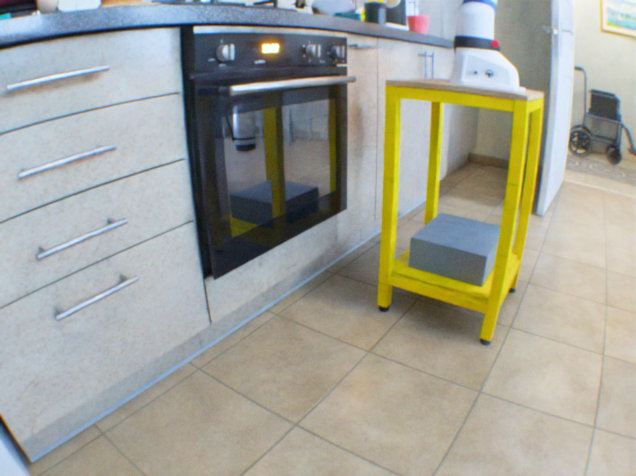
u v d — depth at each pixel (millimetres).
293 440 888
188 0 1122
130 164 787
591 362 1047
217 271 1011
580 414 873
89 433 857
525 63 2673
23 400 662
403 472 794
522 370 1057
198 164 918
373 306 1391
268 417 953
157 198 865
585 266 1596
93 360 803
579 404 905
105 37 653
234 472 799
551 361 1076
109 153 740
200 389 1035
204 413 957
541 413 901
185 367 1112
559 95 1924
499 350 1149
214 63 841
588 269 1570
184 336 1021
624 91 3605
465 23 1003
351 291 1481
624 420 818
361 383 1059
